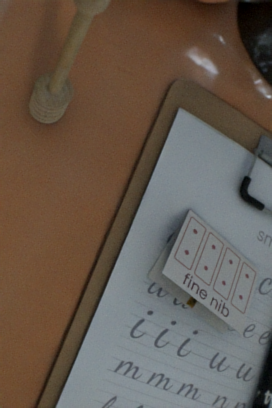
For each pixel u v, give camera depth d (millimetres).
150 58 236
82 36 139
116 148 230
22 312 214
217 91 250
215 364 240
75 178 223
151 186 229
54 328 219
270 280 252
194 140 237
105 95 228
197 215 237
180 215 234
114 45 230
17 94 214
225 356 242
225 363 242
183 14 244
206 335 238
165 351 231
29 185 216
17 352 213
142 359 227
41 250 218
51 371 216
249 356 248
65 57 156
